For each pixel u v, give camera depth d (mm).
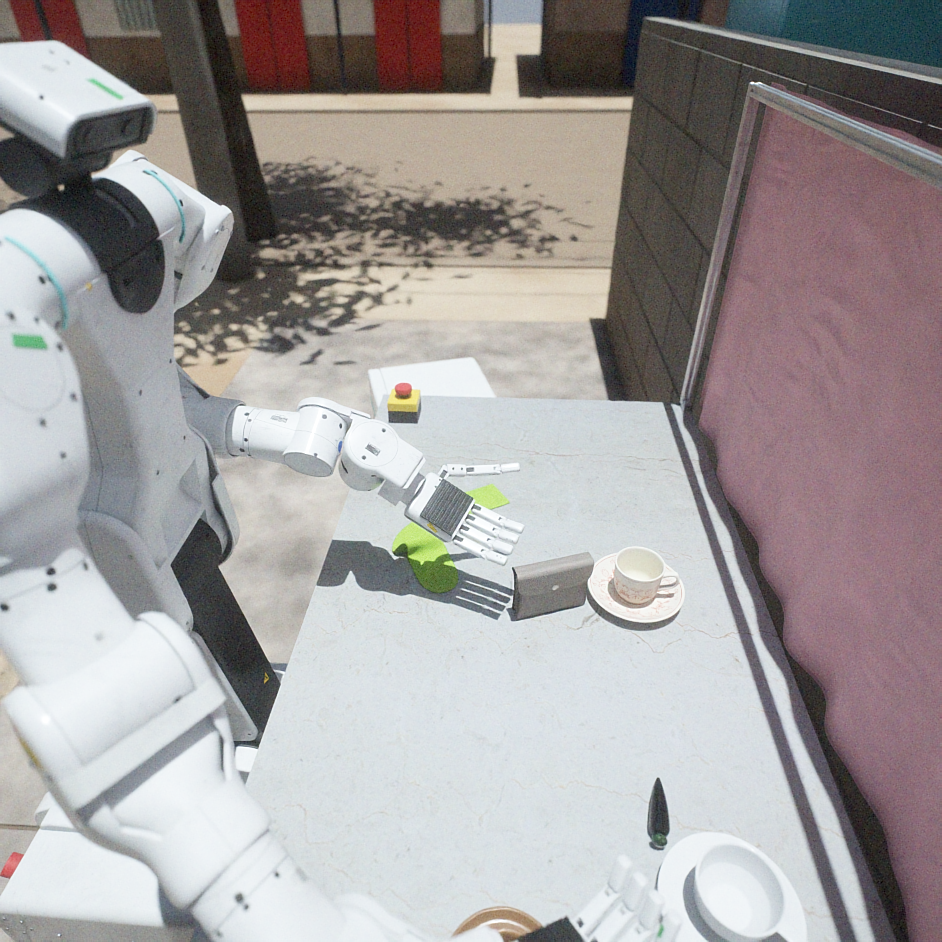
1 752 1679
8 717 487
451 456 1399
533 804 801
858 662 811
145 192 688
